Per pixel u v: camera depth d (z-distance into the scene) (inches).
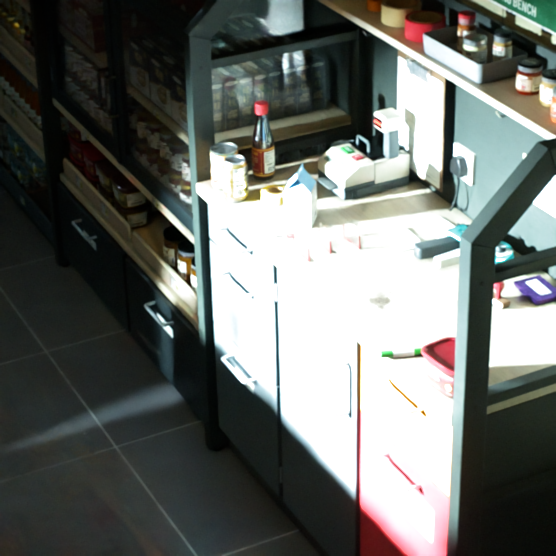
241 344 165.66
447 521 132.23
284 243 151.33
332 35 163.68
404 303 140.82
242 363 166.80
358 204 158.34
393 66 161.78
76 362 199.16
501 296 140.31
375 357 137.02
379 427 139.84
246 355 165.44
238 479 176.78
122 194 196.18
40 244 227.53
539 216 144.01
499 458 130.18
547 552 138.89
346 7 154.92
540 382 126.26
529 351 133.28
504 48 137.03
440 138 154.25
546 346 133.92
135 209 197.17
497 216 115.75
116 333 205.21
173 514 171.37
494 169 149.05
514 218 116.65
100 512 171.89
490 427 127.96
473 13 141.14
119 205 198.39
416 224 154.25
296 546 166.13
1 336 205.10
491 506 130.18
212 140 162.21
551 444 132.56
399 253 149.08
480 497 128.77
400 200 158.94
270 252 150.17
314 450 154.80
